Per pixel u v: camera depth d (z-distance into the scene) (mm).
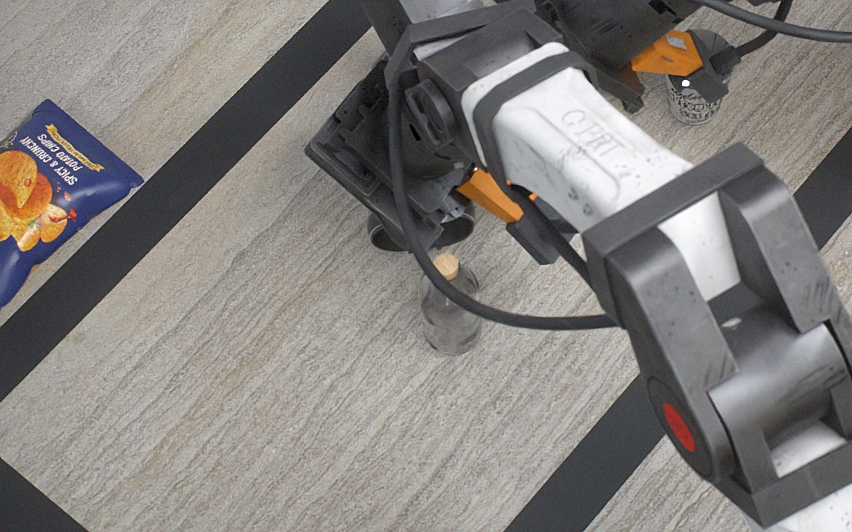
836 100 1478
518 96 1099
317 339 1398
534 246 1296
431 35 1188
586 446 1356
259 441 1364
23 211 1396
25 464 1360
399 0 1199
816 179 1447
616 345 1390
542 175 1084
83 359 1395
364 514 1338
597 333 1395
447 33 1187
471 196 1310
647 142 1040
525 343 1393
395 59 1208
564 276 1416
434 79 1149
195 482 1351
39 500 1347
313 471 1353
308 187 1454
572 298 1408
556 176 1061
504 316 1084
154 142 1475
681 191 988
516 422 1366
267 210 1446
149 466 1357
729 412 974
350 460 1356
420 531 1331
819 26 1508
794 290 980
